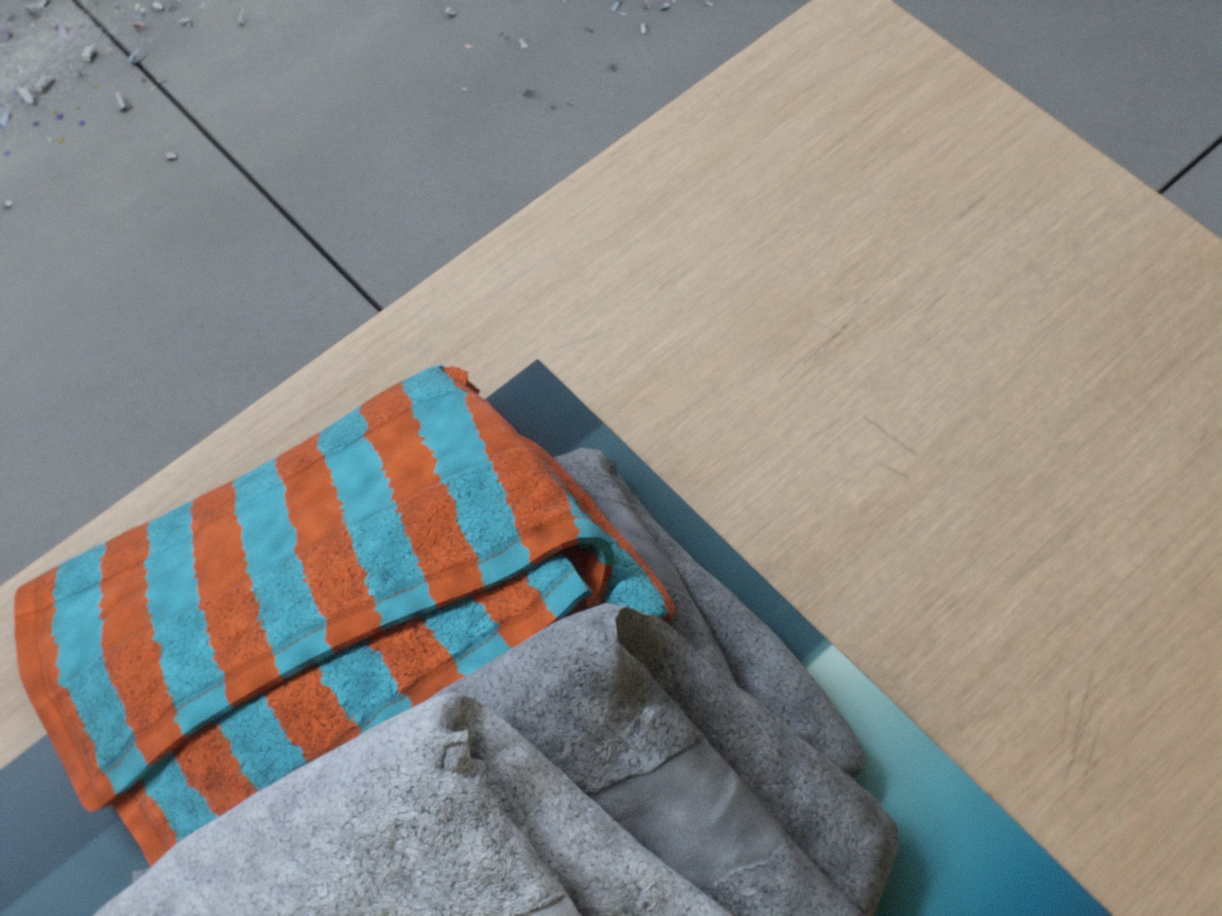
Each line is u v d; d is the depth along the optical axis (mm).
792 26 696
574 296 627
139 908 465
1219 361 599
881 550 565
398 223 1798
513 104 1882
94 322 1746
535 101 1883
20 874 517
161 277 1773
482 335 619
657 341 614
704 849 458
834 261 630
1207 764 520
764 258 632
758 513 574
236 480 565
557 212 649
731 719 483
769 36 693
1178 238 629
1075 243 630
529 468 513
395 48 1937
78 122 1897
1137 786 517
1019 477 577
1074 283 620
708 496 579
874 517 571
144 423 1676
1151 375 597
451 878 419
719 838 457
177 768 494
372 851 422
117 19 1982
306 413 604
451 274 635
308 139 1868
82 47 1960
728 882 457
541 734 456
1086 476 576
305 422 602
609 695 454
